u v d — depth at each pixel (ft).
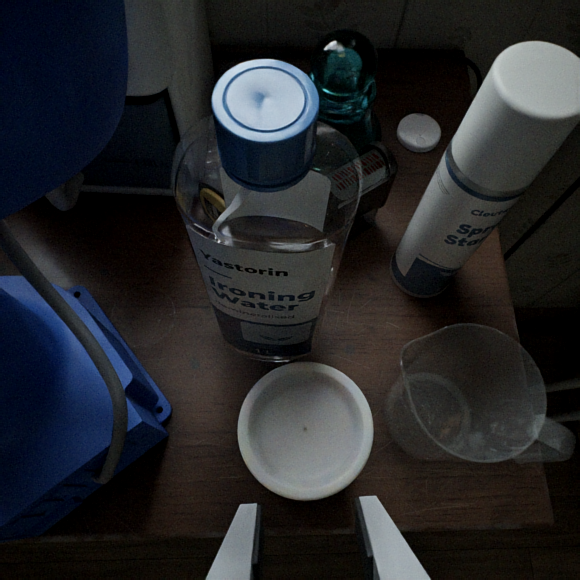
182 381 1.193
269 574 3.554
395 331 1.263
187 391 1.185
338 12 1.548
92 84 0.398
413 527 1.101
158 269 1.295
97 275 1.282
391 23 1.589
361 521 0.605
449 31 1.622
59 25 0.324
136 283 1.278
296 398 0.828
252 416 0.799
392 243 1.354
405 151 1.467
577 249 3.143
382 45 1.667
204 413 1.168
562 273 3.494
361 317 1.273
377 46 1.670
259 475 0.761
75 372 0.938
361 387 1.207
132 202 1.364
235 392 1.189
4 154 0.429
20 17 0.312
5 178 0.450
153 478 1.112
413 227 1.106
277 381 0.821
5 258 1.287
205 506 1.096
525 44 0.737
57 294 0.787
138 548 3.576
